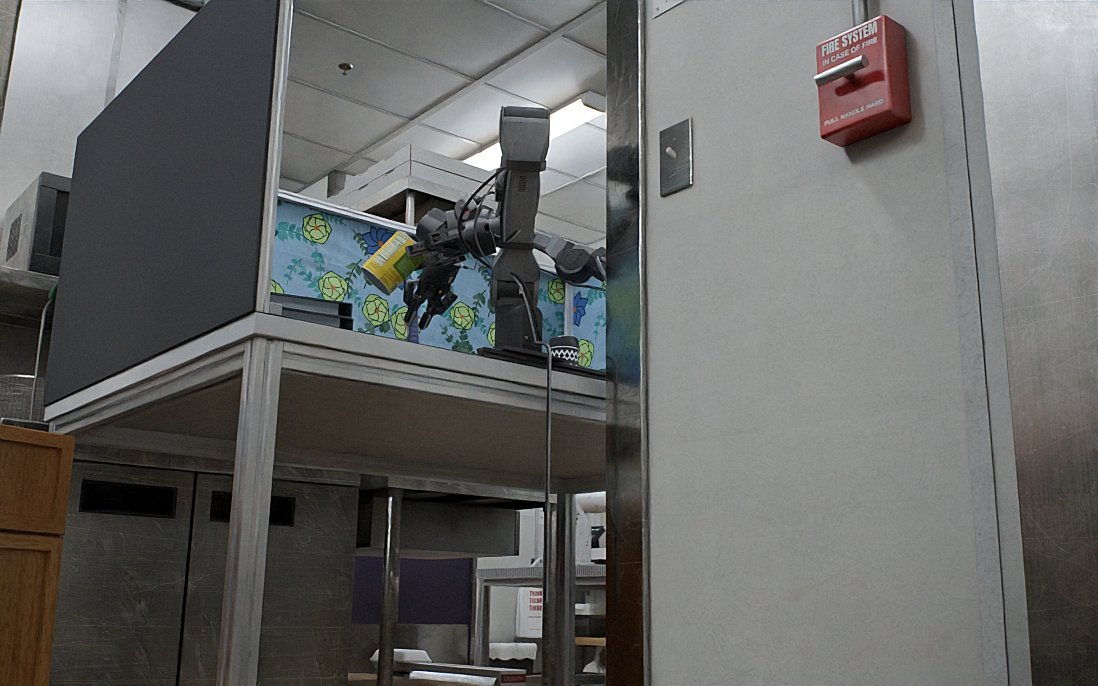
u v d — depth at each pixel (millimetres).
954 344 1297
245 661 1417
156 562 2508
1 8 394
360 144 6305
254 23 1661
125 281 1947
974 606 1223
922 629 1268
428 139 6218
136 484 2509
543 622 3152
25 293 2909
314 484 2794
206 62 1803
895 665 1287
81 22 3428
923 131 1380
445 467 2796
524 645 6664
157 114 1963
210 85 1769
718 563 1526
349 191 3358
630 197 1782
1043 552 1060
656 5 1830
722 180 1643
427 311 2398
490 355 1759
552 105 5773
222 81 1728
